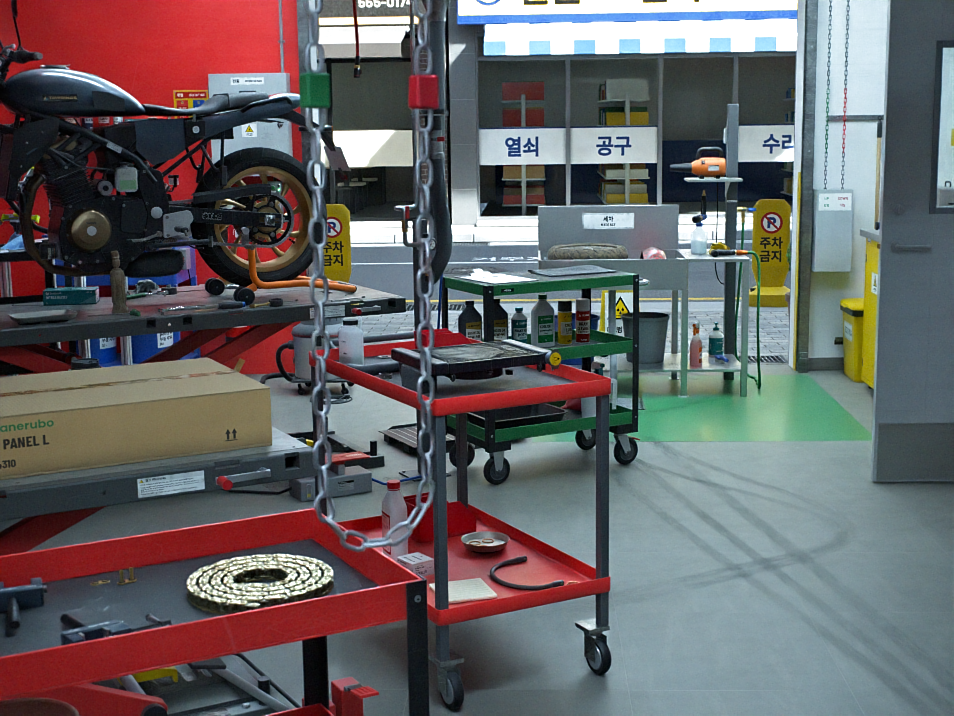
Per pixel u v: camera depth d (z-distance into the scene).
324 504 4.292
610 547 4.966
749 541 5.013
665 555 4.867
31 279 8.434
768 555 4.851
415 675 1.908
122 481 3.193
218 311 5.657
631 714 3.575
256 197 5.911
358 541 2.083
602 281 5.897
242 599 1.914
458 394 3.703
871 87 8.046
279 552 2.182
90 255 5.592
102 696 3.342
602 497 3.760
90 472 3.222
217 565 2.062
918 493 5.615
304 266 6.085
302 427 6.983
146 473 3.220
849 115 8.067
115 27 8.151
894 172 5.553
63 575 2.069
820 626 4.171
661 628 4.173
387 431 6.670
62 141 5.467
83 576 2.079
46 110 5.399
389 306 6.047
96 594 1.999
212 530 2.171
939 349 5.669
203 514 5.456
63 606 1.951
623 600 4.419
